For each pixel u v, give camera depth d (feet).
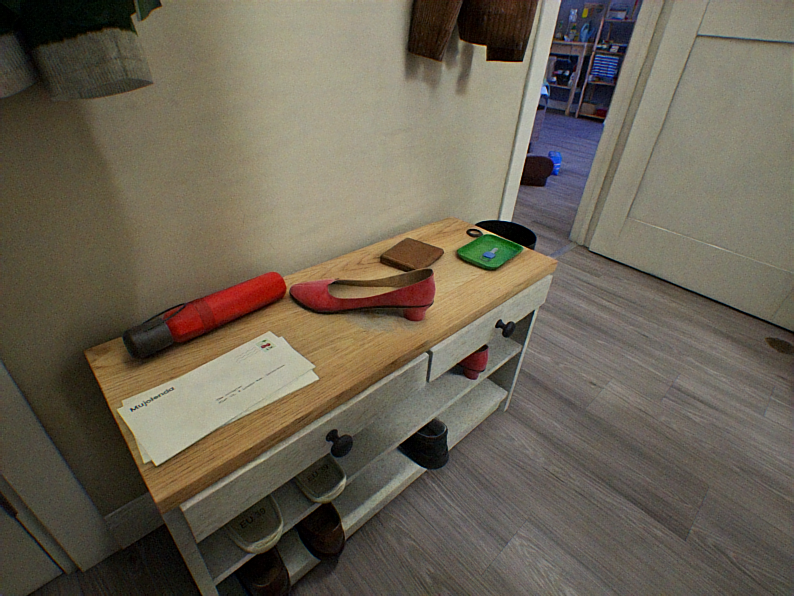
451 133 3.139
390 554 2.733
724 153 4.978
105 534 2.515
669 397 4.063
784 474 3.388
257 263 2.464
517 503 3.076
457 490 3.138
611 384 4.173
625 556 2.794
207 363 1.885
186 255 2.141
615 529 2.946
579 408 3.886
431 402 2.818
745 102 4.673
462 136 3.243
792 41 4.210
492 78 3.181
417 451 2.990
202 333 2.028
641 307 5.383
